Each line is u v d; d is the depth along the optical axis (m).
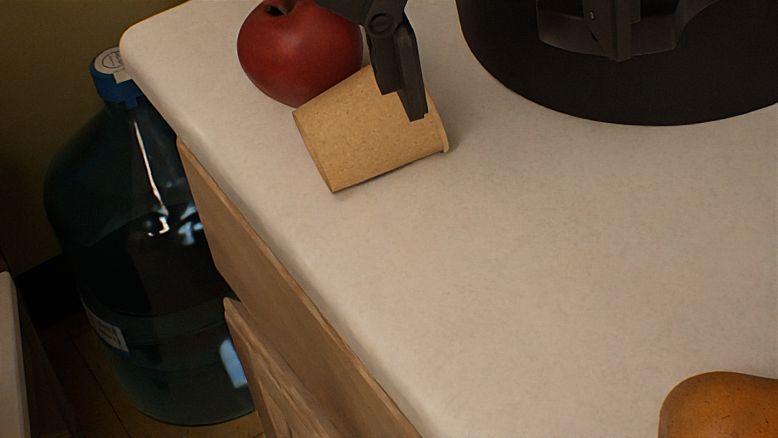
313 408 0.938
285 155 0.791
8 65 1.775
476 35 0.802
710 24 0.708
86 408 1.894
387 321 0.689
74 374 1.942
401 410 0.685
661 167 0.738
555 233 0.716
